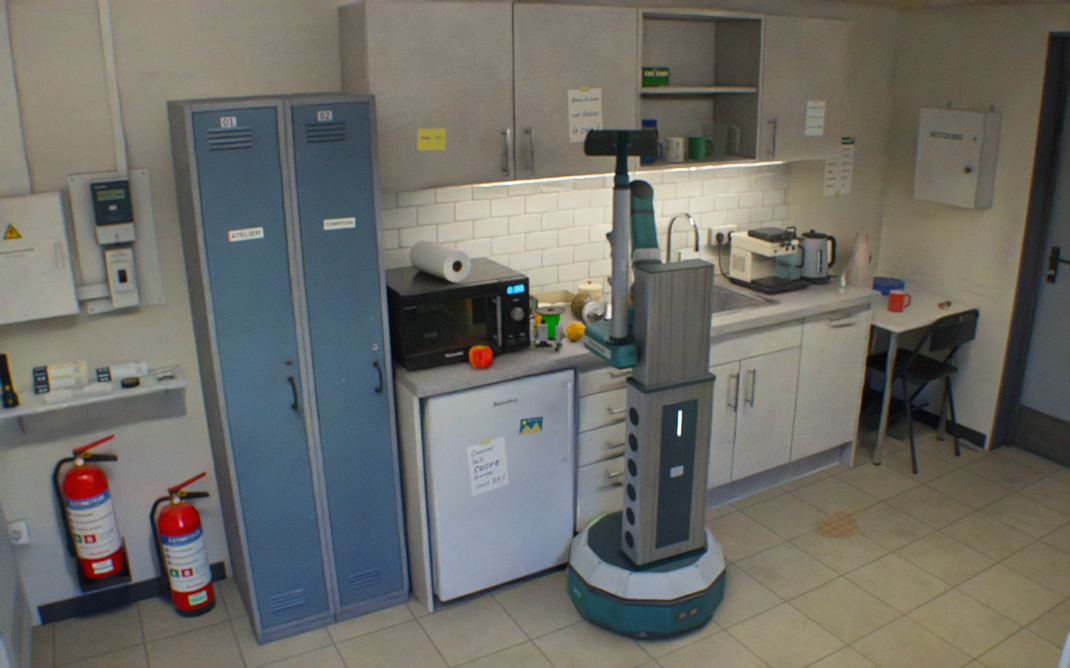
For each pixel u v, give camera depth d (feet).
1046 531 10.964
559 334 9.541
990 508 11.630
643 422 8.514
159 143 8.582
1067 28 11.127
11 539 8.690
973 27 12.429
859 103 13.623
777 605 9.680
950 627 9.121
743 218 12.943
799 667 8.616
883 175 14.384
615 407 10.207
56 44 7.828
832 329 11.870
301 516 8.829
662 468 8.773
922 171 13.213
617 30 9.815
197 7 8.401
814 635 9.118
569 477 10.063
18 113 7.709
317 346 8.432
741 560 10.619
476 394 9.105
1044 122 11.774
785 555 10.696
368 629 9.336
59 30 7.807
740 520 11.573
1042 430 13.009
